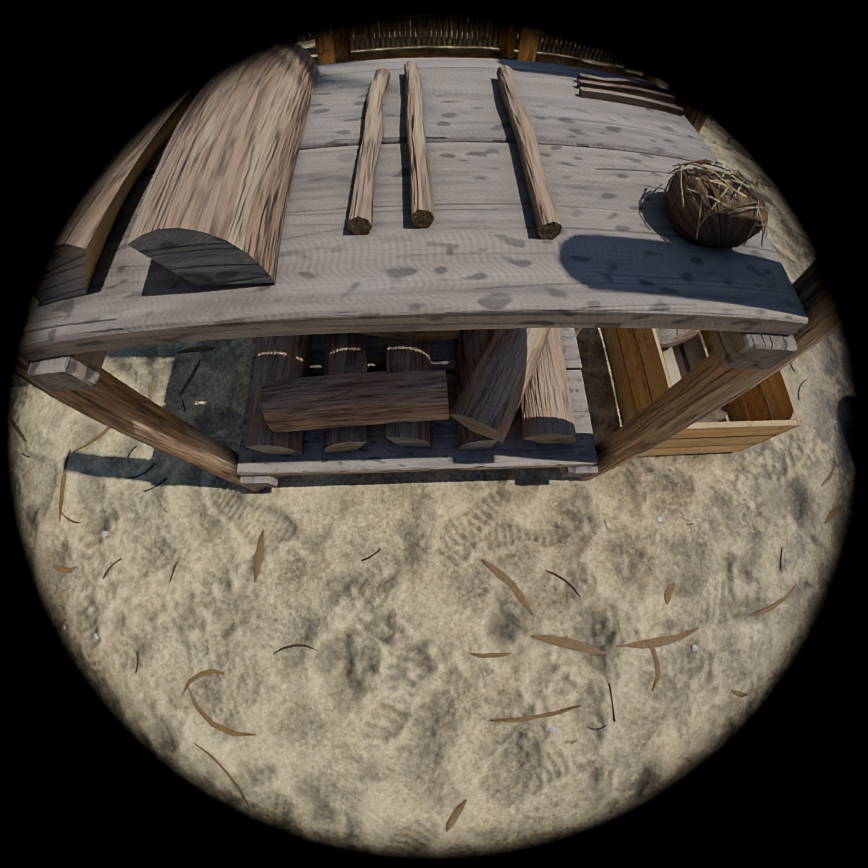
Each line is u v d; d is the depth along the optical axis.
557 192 0.286
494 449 0.673
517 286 0.252
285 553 0.768
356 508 0.797
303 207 0.279
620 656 0.700
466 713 0.667
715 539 0.774
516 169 0.296
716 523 0.786
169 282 0.256
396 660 0.702
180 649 0.699
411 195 0.264
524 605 0.733
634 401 0.803
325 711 0.668
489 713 0.667
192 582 0.746
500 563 0.763
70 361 0.266
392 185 0.287
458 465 0.663
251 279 0.245
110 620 0.708
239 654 0.700
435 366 0.730
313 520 0.789
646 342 0.738
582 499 0.805
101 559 0.754
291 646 0.707
